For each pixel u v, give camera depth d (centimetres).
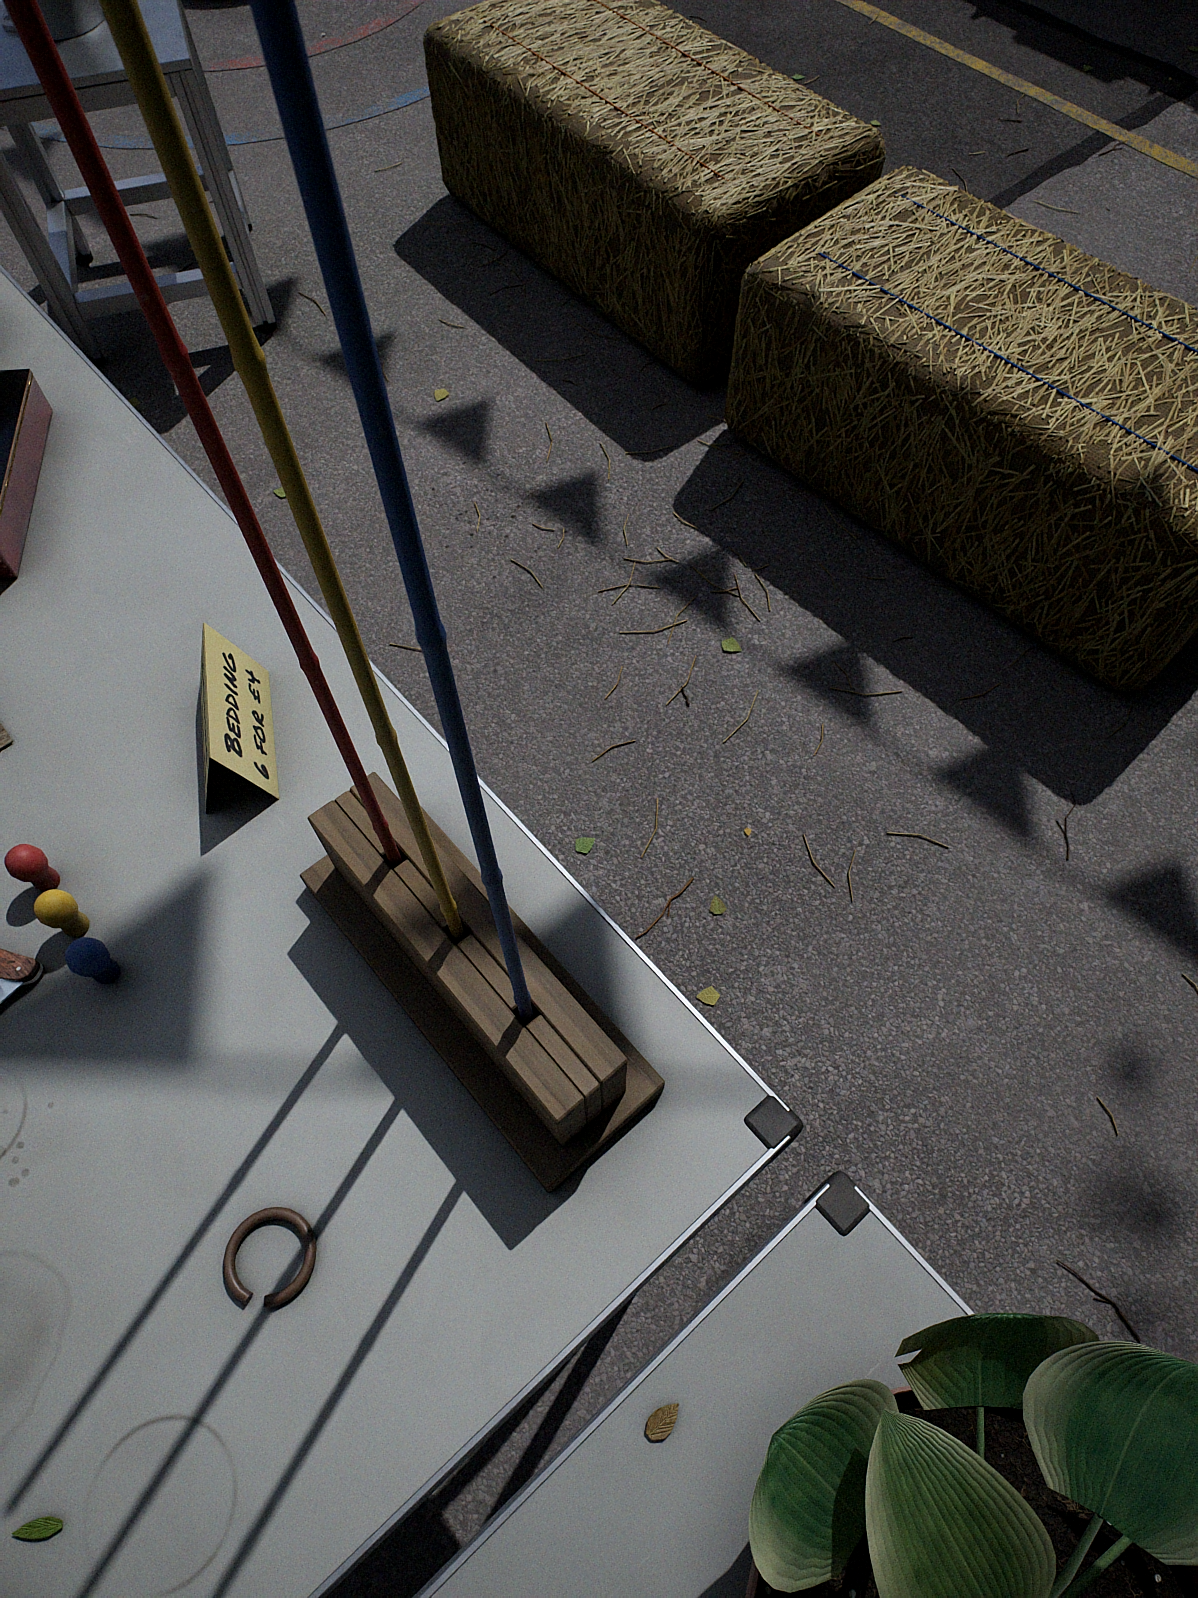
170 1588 52.6
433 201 230.9
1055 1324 37.5
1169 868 148.3
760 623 171.1
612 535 181.0
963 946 142.8
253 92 254.3
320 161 16.4
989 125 243.7
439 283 216.4
